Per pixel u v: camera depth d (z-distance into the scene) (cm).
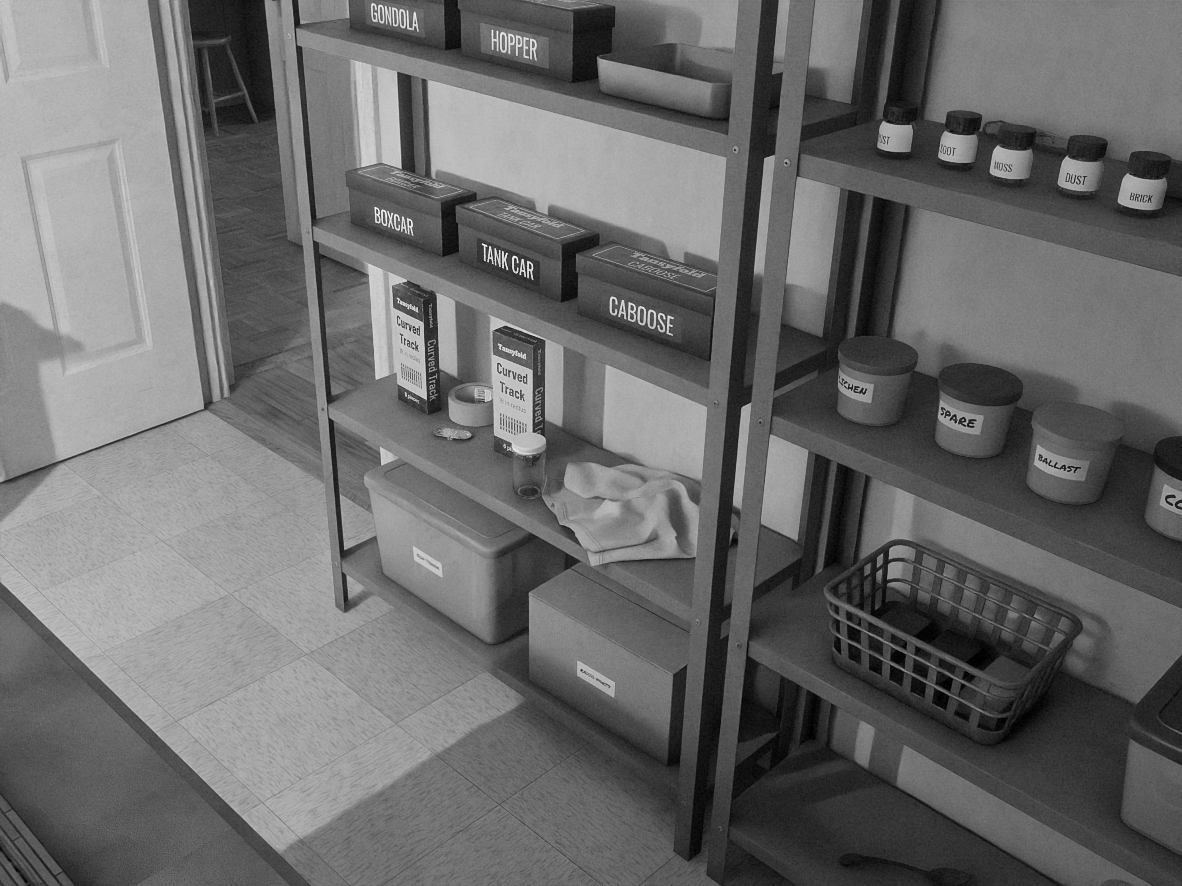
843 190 180.1
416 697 250.7
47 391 321.1
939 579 184.4
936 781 207.0
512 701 250.3
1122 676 175.7
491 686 254.3
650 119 165.4
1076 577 175.7
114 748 107.5
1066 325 164.4
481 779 230.6
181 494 319.0
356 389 257.7
